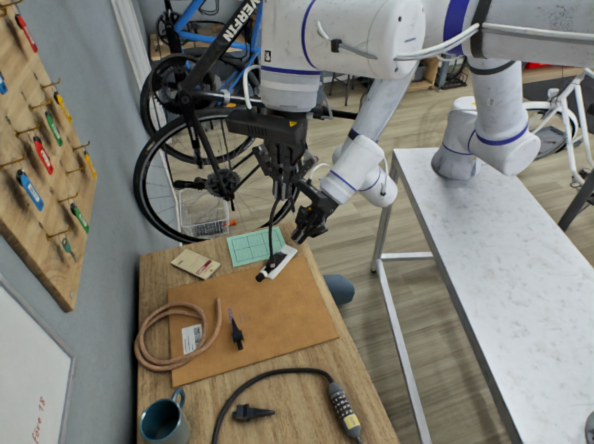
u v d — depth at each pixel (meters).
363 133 1.133
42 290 0.558
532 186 2.839
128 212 1.210
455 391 1.689
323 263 2.285
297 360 0.879
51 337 0.528
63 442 0.490
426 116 3.745
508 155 1.203
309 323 0.949
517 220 1.289
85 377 0.635
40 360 0.489
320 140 3.416
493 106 1.076
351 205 2.702
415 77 4.213
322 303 0.995
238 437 0.756
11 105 0.560
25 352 0.460
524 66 4.708
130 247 1.135
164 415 0.763
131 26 2.705
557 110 2.424
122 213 1.131
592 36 0.383
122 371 0.821
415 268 2.242
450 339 1.885
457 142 1.397
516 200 1.372
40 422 0.458
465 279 1.098
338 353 0.890
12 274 0.491
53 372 0.514
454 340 1.880
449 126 1.406
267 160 0.677
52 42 0.848
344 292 1.863
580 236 2.425
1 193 0.481
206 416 0.787
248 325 0.948
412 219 2.576
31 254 0.521
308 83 0.562
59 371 0.531
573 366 0.893
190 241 1.567
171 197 2.527
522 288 1.070
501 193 1.405
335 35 0.462
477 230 1.255
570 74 4.531
